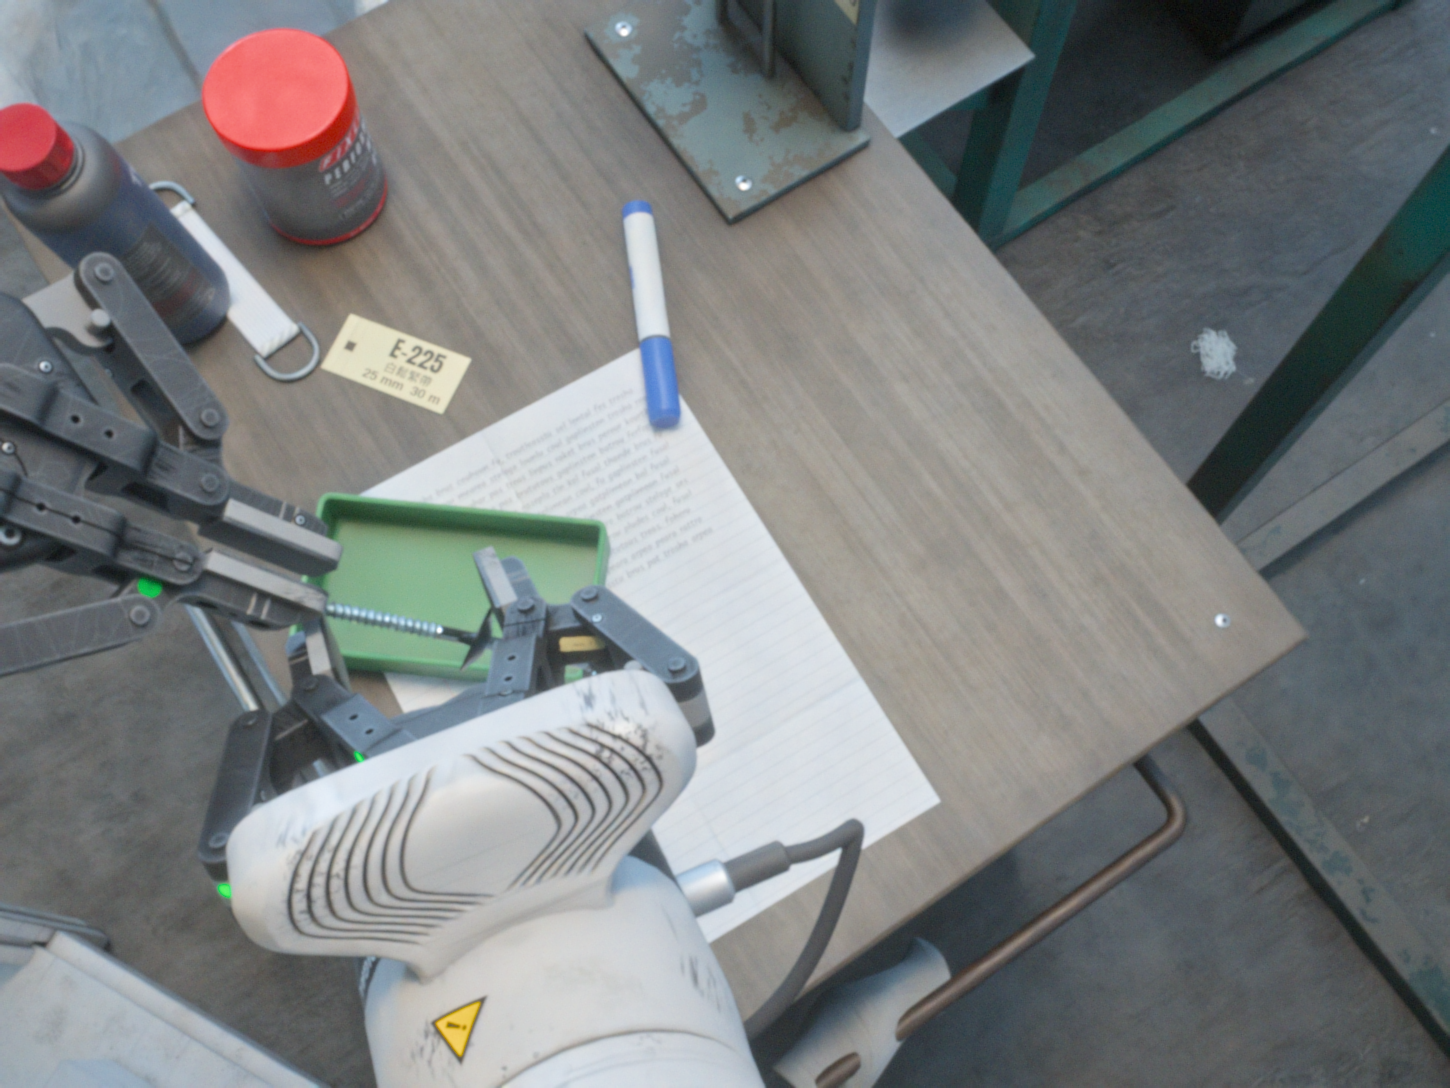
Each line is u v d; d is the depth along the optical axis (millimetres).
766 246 825
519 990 272
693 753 284
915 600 753
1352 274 919
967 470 778
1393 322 932
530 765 269
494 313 811
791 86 852
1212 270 1729
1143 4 1860
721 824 714
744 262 821
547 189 838
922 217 831
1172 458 1647
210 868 356
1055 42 1363
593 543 760
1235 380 1680
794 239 826
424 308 812
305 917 263
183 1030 1312
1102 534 765
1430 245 846
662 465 779
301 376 795
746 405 791
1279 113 1803
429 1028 275
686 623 749
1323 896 1474
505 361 801
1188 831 1506
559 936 281
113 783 1526
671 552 762
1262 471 1173
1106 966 1461
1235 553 761
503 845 272
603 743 274
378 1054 291
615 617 408
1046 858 1497
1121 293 1719
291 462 781
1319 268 1729
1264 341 1697
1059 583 756
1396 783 1522
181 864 1498
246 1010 1449
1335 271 1728
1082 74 1824
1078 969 1460
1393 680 1559
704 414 789
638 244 805
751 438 785
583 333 806
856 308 811
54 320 393
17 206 659
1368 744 1536
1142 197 1763
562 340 805
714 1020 280
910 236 826
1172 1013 1445
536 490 774
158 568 392
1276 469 1642
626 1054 260
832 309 811
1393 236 868
